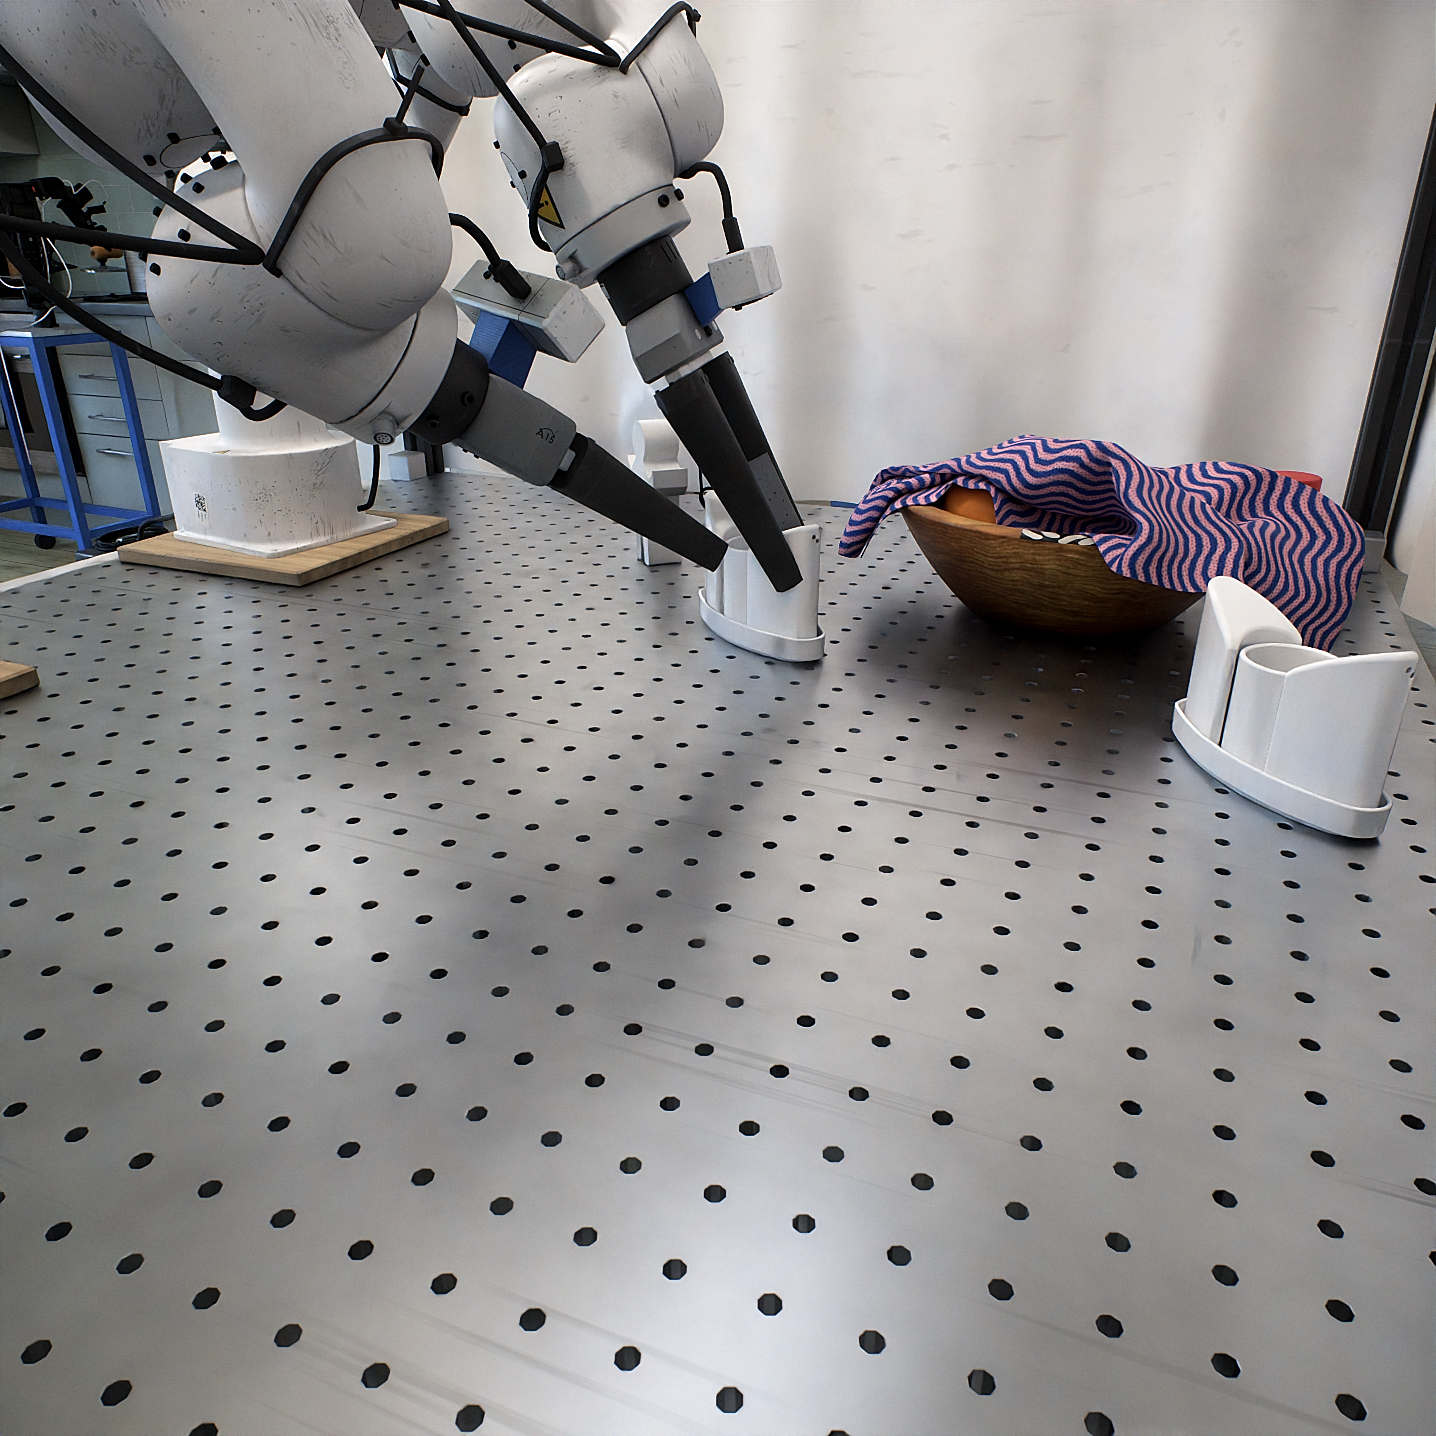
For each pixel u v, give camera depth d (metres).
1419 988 0.373
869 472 1.040
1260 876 0.438
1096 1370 0.247
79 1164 0.302
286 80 0.362
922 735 0.563
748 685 0.626
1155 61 0.834
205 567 0.831
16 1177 0.297
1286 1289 0.266
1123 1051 0.344
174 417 3.890
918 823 0.478
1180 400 0.901
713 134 0.592
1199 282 0.866
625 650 0.680
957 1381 0.244
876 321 0.986
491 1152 0.306
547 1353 0.250
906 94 0.907
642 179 0.573
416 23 0.584
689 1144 0.308
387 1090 0.328
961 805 0.493
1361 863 0.447
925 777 0.519
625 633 0.709
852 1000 0.367
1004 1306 0.261
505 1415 0.237
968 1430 0.234
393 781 0.515
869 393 1.014
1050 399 0.956
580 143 0.559
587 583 0.813
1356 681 0.445
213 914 0.418
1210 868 0.444
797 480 1.065
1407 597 0.745
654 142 0.575
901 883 0.433
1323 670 0.454
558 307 0.474
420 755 0.541
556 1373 0.246
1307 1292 0.265
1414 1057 0.341
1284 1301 0.263
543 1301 0.263
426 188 0.399
